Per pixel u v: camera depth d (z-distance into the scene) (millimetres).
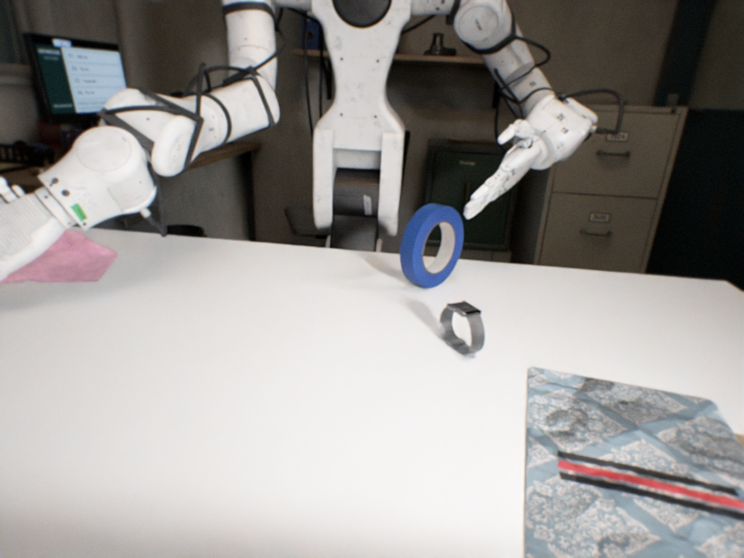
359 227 1165
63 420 429
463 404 479
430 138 2624
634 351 602
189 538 324
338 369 528
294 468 387
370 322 641
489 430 444
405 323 644
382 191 1137
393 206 1148
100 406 450
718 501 376
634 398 503
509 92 1120
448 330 610
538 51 2503
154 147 642
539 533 339
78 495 353
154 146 642
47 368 504
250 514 344
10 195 609
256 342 576
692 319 704
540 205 2185
